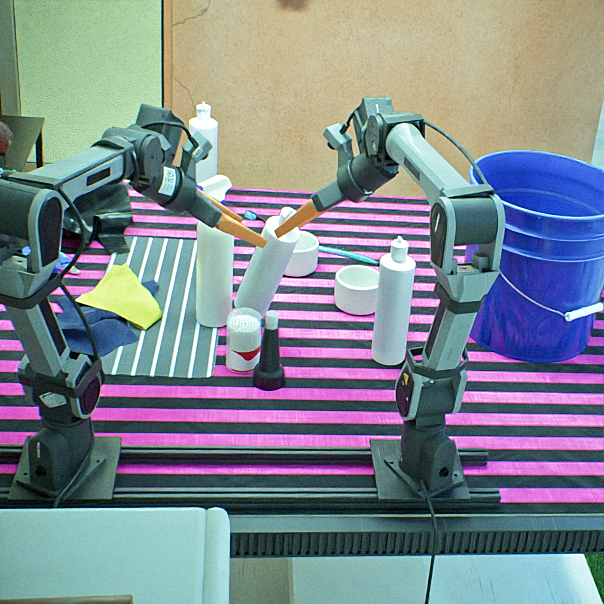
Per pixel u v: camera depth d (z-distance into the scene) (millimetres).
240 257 2110
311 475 1542
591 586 2264
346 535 1455
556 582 2262
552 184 2027
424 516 1499
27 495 1393
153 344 1791
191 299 1937
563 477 1611
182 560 519
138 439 1566
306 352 1832
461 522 1497
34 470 1398
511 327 1867
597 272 1849
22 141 3653
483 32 2474
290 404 1691
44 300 1255
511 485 1579
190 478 1504
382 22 2425
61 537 523
